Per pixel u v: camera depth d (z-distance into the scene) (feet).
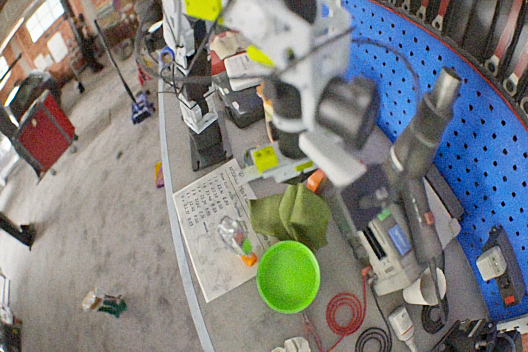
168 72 3.044
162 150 2.128
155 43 3.380
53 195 6.078
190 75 1.217
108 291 4.157
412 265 0.918
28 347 2.645
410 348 1.027
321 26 0.596
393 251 0.988
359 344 1.141
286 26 0.494
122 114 7.747
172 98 2.601
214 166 1.942
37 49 8.656
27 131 4.302
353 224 0.644
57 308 3.768
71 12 6.899
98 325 3.687
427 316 1.139
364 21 1.469
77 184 6.106
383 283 1.146
